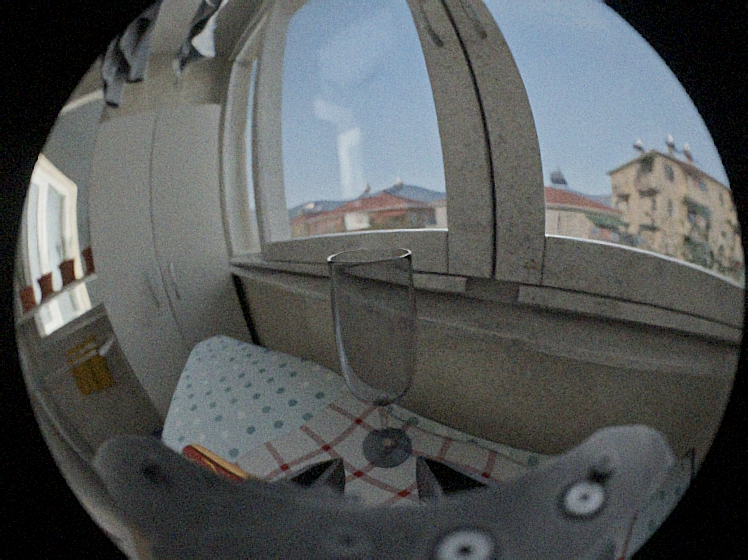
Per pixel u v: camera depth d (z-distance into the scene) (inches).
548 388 7.34
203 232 23.96
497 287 9.07
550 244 6.00
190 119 15.80
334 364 18.98
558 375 6.91
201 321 25.36
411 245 9.94
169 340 20.73
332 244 13.49
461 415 11.33
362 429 8.88
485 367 9.42
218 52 16.62
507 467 5.52
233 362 14.37
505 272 7.53
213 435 7.42
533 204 5.95
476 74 4.82
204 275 25.22
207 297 26.00
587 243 4.98
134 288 15.58
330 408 10.18
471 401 10.55
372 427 8.96
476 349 9.49
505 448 6.47
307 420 9.45
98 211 8.09
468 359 9.94
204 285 25.40
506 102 4.81
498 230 7.20
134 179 12.09
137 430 17.74
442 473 2.32
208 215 24.03
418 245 9.70
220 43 13.92
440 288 9.53
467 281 8.85
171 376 20.54
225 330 28.95
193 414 8.43
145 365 16.78
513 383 8.58
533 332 6.26
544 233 6.06
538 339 5.81
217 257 26.62
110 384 13.94
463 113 6.07
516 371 8.35
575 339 5.20
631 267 3.79
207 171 21.82
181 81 14.63
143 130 9.90
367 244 11.63
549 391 7.32
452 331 7.87
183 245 21.63
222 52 17.45
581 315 6.51
